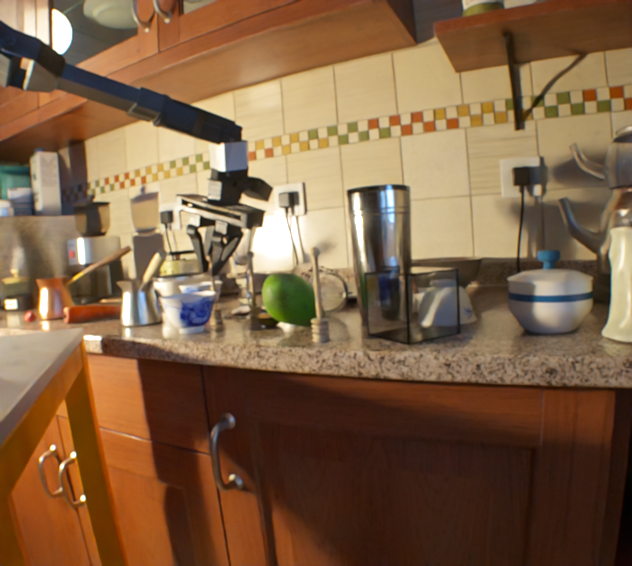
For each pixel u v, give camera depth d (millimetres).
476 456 466
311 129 1113
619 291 410
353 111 1055
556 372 386
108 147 1455
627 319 401
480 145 935
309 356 502
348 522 545
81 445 639
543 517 432
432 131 979
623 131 596
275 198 1173
